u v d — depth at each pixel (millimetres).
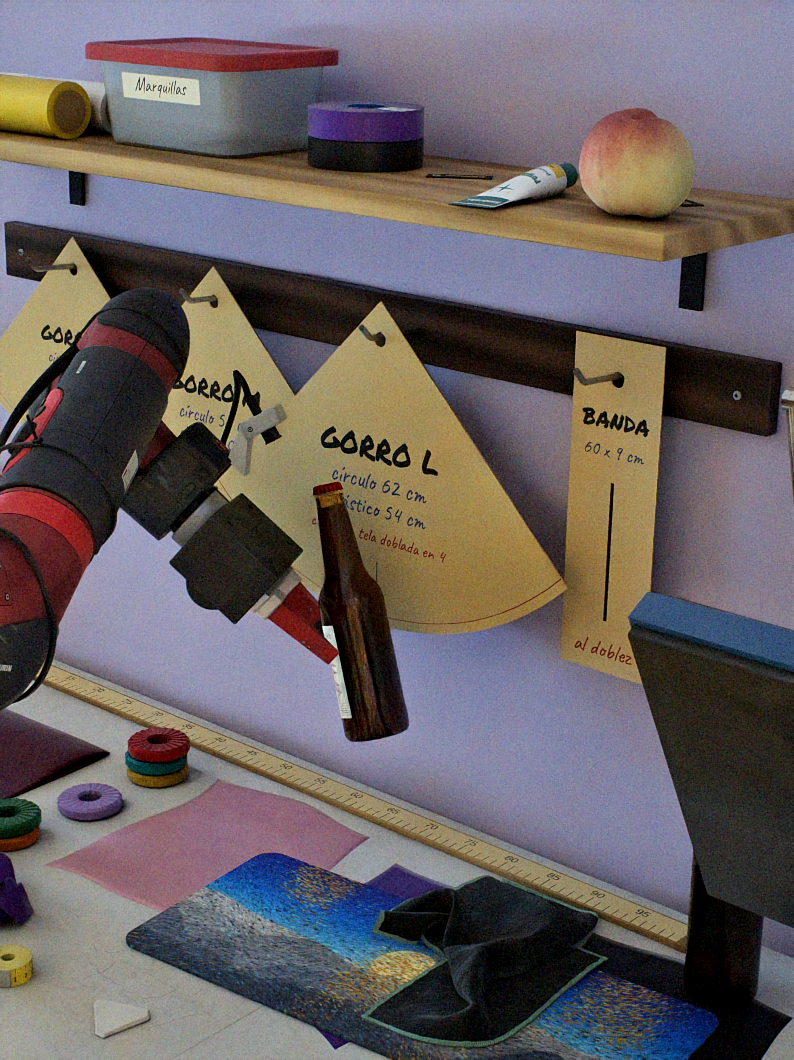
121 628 2161
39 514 1394
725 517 1585
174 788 1906
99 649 2198
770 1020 1524
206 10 1850
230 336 1854
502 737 1809
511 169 1615
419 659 1859
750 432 1529
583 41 1571
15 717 2034
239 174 1561
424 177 1557
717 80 1496
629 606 1628
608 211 1366
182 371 1603
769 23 1455
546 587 1638
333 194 1497
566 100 1595
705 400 1550
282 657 1991
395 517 1738
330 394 1757
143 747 1901
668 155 1327
